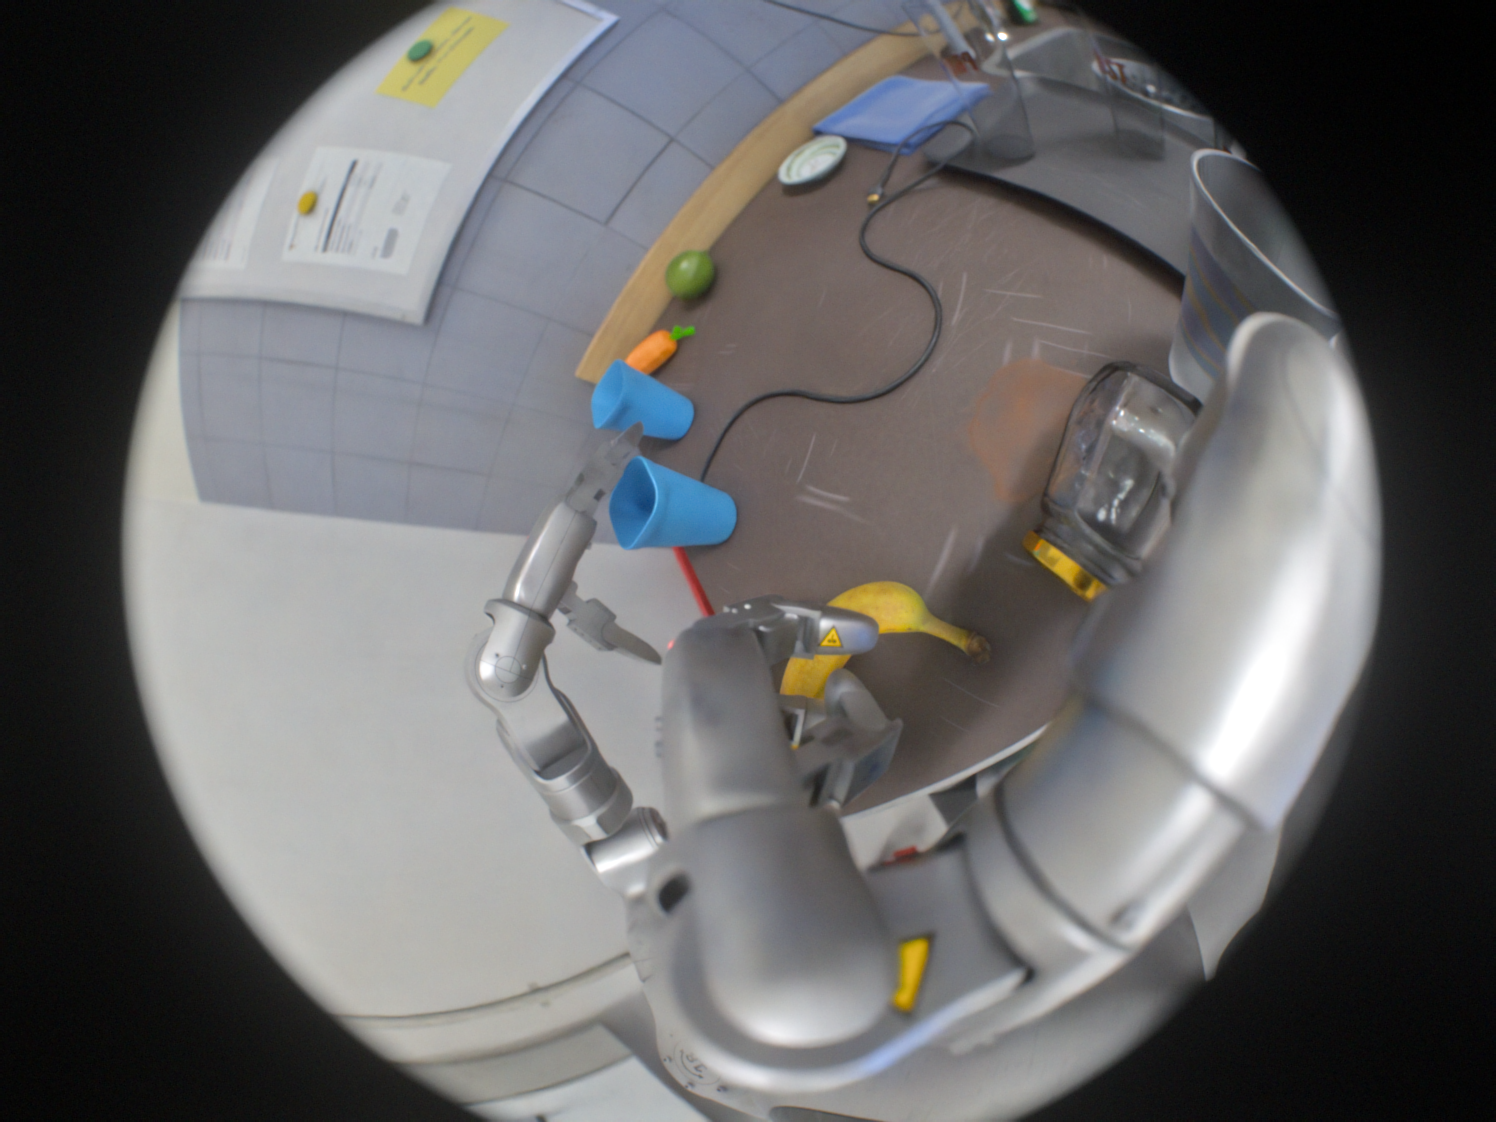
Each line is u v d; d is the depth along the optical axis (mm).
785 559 299
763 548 314
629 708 614
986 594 197
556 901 301
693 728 94
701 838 65
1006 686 182
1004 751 174
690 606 912
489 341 382
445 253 243
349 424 315
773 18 121
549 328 419
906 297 236
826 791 113
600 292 415
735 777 84
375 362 288
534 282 354
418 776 298
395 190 138
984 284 194
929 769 205
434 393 384
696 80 200
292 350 174
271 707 164
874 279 254
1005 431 192
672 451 413
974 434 206
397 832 224
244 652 153
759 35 148
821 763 108
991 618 193
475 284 309
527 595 207
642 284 419
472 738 392
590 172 267
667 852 65
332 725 237
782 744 97
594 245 354
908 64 185
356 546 401
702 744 91
